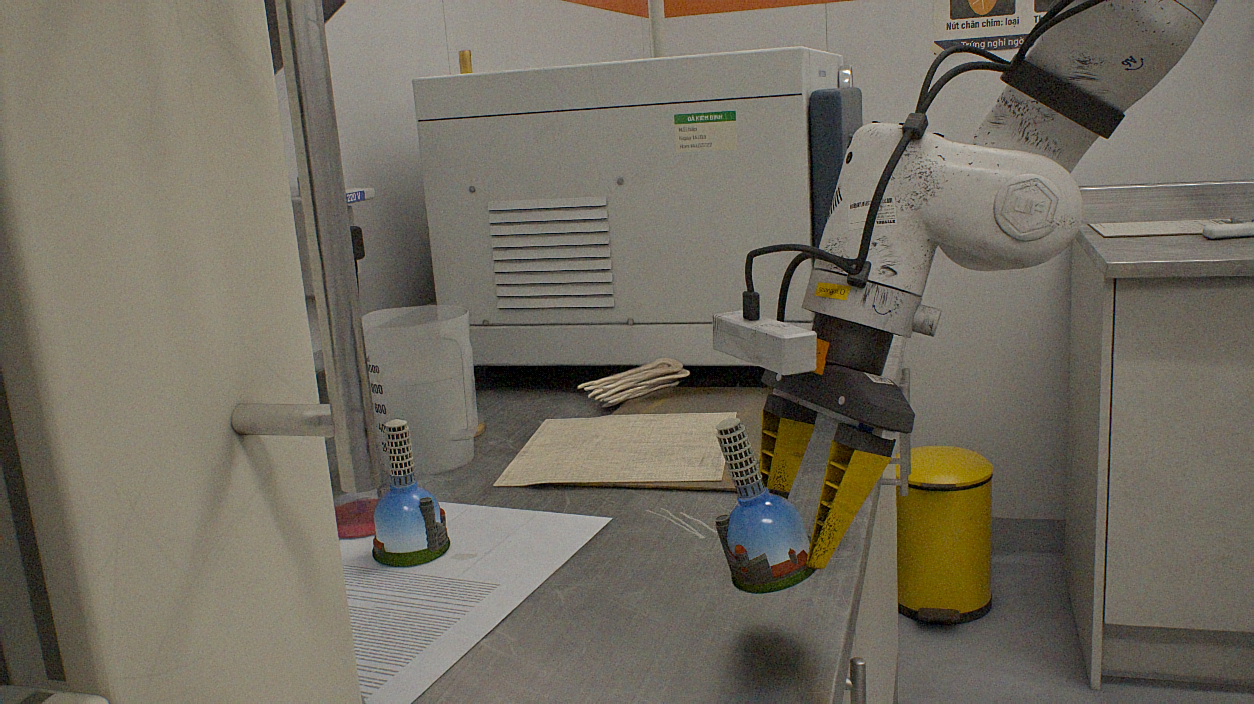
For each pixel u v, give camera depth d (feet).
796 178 4.182
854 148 2.335
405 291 5.086
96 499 0.875
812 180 4.208
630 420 3.969
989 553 8.511
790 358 2.169
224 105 1.031
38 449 0.854
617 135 4.337
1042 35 2.404
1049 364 9.028
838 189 2.360
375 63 4.823
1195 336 6.700
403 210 5.069
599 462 3.527
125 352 0.907
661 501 3.184
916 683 7.650
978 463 8.379
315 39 0.928
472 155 4.528
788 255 4.262
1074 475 8.404
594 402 4.298
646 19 9.096
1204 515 6.937
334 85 4.502
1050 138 2.530
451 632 2.461
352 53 4.638
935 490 8.214
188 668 0.981
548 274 4.560
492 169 4.518
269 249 1.099
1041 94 2.456
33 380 0.839
